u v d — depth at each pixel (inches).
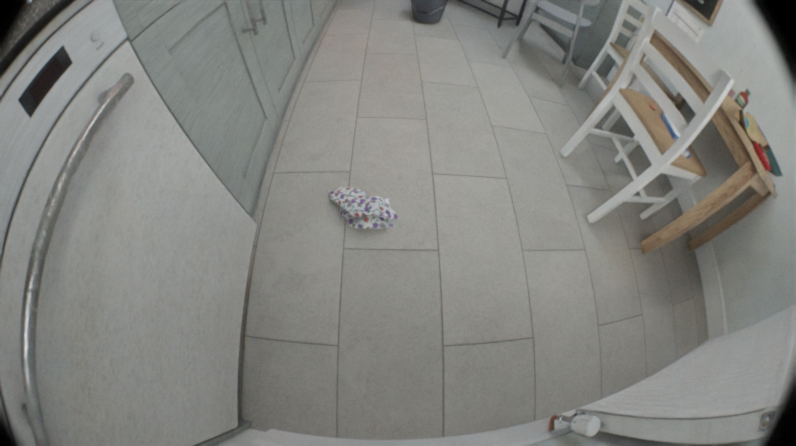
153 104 11.28
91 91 6.01
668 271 32.87
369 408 25.59
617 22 31.82
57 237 5.34
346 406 25.57
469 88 48.14
